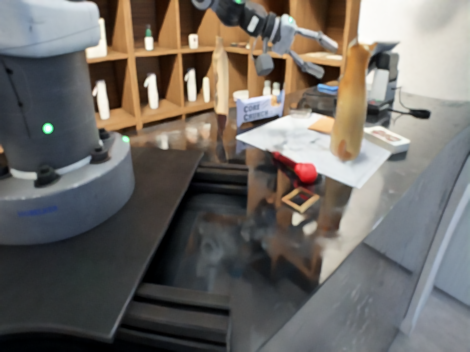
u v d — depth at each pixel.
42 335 0.214
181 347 0.201
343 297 0.338
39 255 0.235
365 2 1.103
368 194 0.401
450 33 0.923
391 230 0.424
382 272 0.479
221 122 0.572
